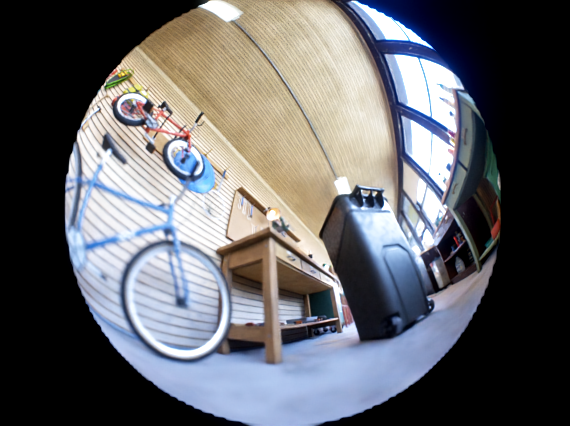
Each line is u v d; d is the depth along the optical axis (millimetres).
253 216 2056
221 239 1414
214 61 1306
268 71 1534
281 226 1181
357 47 1185
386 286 735
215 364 452
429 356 114
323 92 1780
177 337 605
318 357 613
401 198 3256
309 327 1856
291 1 595
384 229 1069
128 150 760
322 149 2494
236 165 2261
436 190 1610
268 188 2976
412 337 372
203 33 899
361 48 1184
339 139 2356
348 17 747
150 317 534
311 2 587
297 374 379
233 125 2074
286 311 1767
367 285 857
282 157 2574
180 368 267
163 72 1178
